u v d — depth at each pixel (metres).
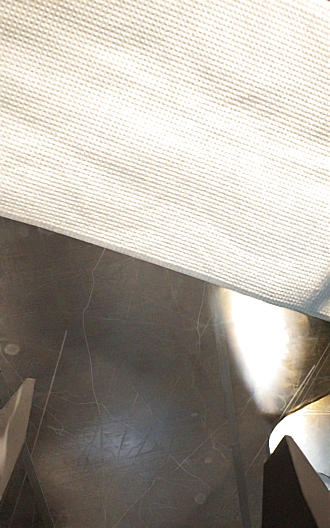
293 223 0.243
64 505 0.322
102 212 0.237
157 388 0.293
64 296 0.268
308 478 0.126
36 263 0.261
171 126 0.224
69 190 0.231
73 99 0.218
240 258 0.248
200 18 0.210
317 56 0.219
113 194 0.234
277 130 0.228
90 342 0.279
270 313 0.278
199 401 0.297
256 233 0.244
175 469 0.316
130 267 0.264
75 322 0.274
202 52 0.215
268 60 0.218
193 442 0.308
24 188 0.229
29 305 0.269
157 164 0.229
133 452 0.309
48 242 0.257
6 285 0.264
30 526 0.328
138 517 0.329
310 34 0.216
